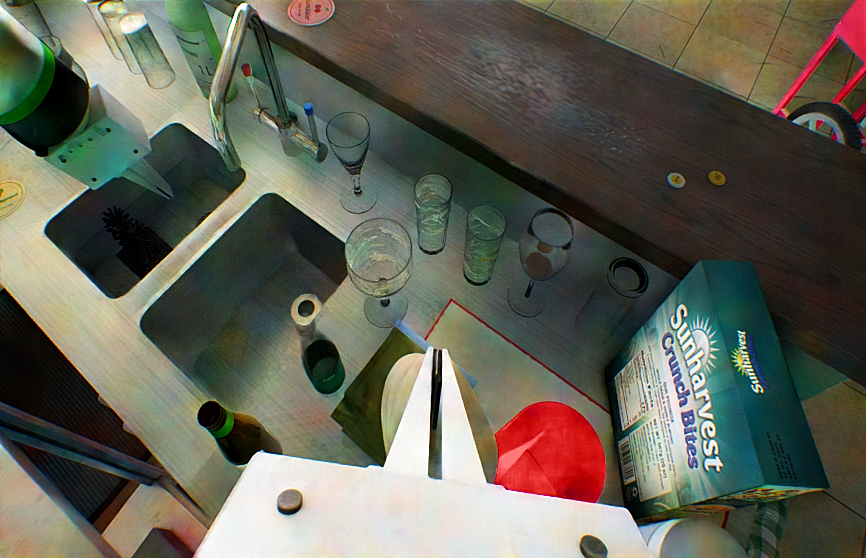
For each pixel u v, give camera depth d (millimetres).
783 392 415
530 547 103
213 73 972
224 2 930
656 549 496
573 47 842
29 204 907
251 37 974
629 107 766
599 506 118
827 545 1413
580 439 531
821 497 1476
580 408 710
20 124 537
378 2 912
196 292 883
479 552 100
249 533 98
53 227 901
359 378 731
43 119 545
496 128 745
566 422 540
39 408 1620
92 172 657
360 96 867
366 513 107
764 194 678
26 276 829
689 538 496
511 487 493
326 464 120
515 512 113
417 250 851
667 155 715
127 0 1233
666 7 2731
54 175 942
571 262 794
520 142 730
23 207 904
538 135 737
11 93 505
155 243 951
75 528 657
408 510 109
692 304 494
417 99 779
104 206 972
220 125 599
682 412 506
